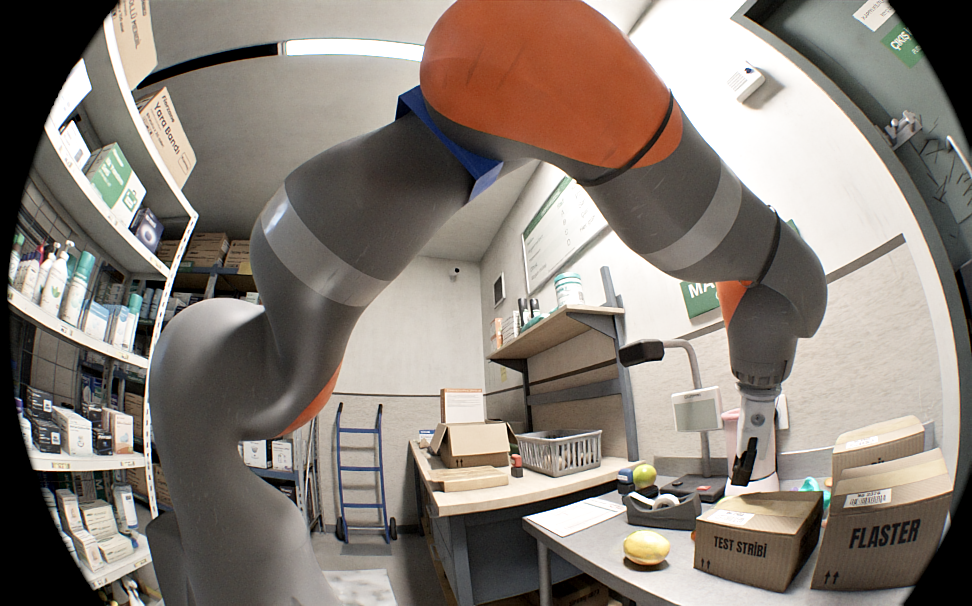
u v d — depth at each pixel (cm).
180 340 15.5
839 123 24.4
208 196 140.4
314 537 148.5
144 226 42.2
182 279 153.7
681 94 69.4
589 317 97.5
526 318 139.4
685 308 76.2
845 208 29.4
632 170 16.0
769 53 34.3
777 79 36.0
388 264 20.7
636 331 95.5
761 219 18.5
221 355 18.3
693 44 57.8
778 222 18.2
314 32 70.9
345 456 193.3
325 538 151.7
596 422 111.2
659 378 83.7
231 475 16.4
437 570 108.5
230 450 17.7
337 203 15.9
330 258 17.1
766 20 31.4
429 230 23.3
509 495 65.4
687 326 75.2
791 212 43.4
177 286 161.6
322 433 192.5
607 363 109.0
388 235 19.1
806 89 29.2
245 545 13.7
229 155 117.3
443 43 11.3
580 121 13.4
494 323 168.4
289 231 15.6
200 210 149.5
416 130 20.8
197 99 69.8
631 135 14.0
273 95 94.2
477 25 10.0
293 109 107.5
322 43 75.6
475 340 269.6
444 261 286.3
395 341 242.0
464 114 15.5
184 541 10.1
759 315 25.0
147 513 61.6
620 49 10.9
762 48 35.5
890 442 11.4
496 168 22.5
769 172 47.3
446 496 65.7
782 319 22.7
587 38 10.2
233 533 13.4
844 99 20.0
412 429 221.6
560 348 143.2
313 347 21.8
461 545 58.2
